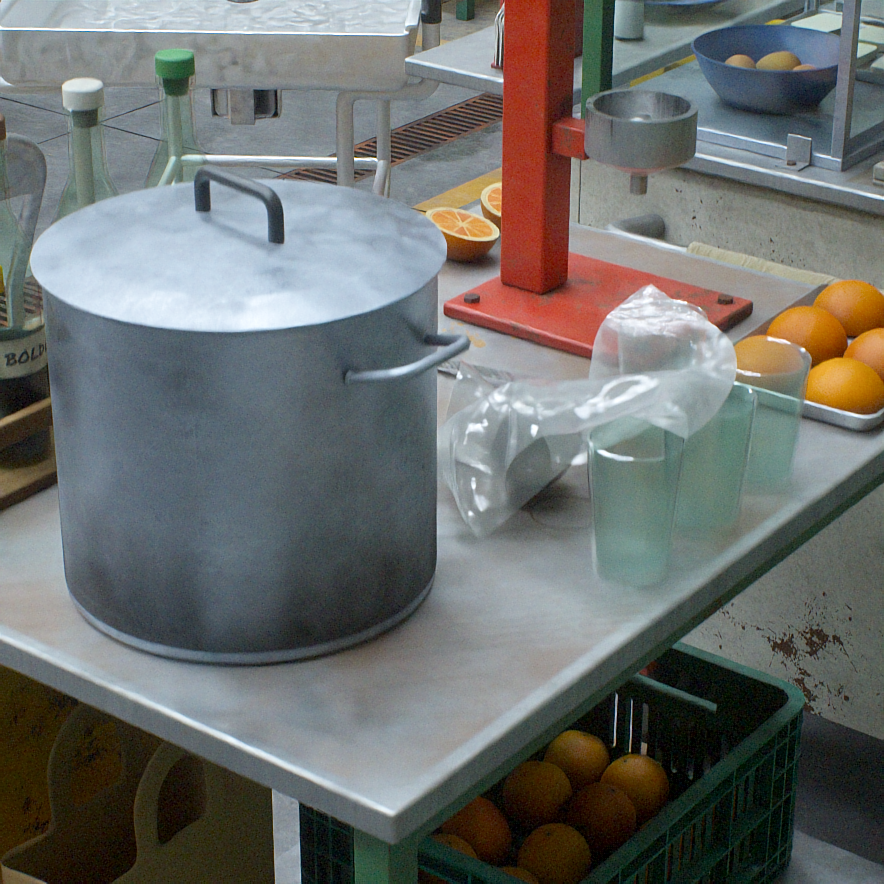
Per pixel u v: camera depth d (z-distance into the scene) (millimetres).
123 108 5403
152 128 5271
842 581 2529
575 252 2247
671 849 2112
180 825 2118
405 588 1593
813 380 1908
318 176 4983
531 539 1717
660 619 1618
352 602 1555
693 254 2244
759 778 2228
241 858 2036
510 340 2052
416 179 4965
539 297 2106
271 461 1483
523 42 2020
